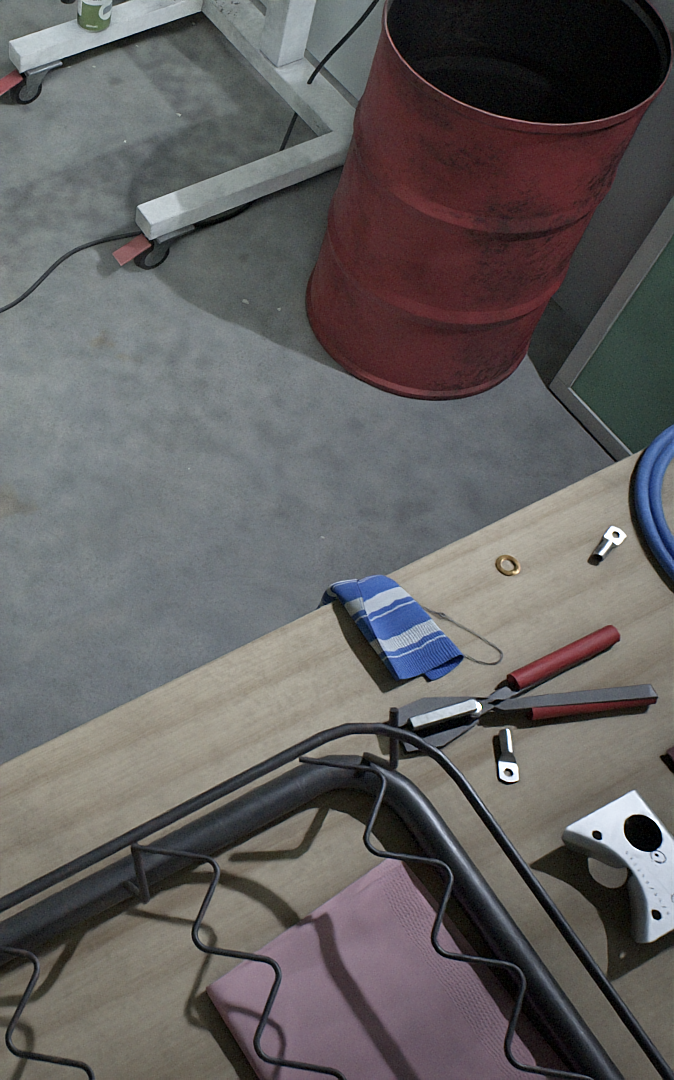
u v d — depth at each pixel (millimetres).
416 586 1003
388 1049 812
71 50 2509
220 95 2597
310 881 876
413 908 860
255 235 2378
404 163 1840
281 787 889
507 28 1997
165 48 2681
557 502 1046
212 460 2096
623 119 1695
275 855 886
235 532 2019
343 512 2038
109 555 1997
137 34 2708
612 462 2087
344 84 2592
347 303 2111
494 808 904
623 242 2074
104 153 2505
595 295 2174
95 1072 810
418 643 970
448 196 1821
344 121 2348
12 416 2149
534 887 777
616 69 1900
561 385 2140
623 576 1007
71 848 890
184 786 914
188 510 2042
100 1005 833
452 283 1940
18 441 2121
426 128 1771
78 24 2506
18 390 2180
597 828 870
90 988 838
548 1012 809
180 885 875
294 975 836
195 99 2591
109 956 850
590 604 993
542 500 1047
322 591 1959
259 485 2068
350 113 2360
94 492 2063
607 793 909
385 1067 807
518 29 1992
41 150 2511
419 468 2084
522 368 2198
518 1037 816
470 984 834
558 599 996
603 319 2019
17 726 1840
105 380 2191
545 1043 814
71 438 2123
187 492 2062
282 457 2098
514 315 2001
